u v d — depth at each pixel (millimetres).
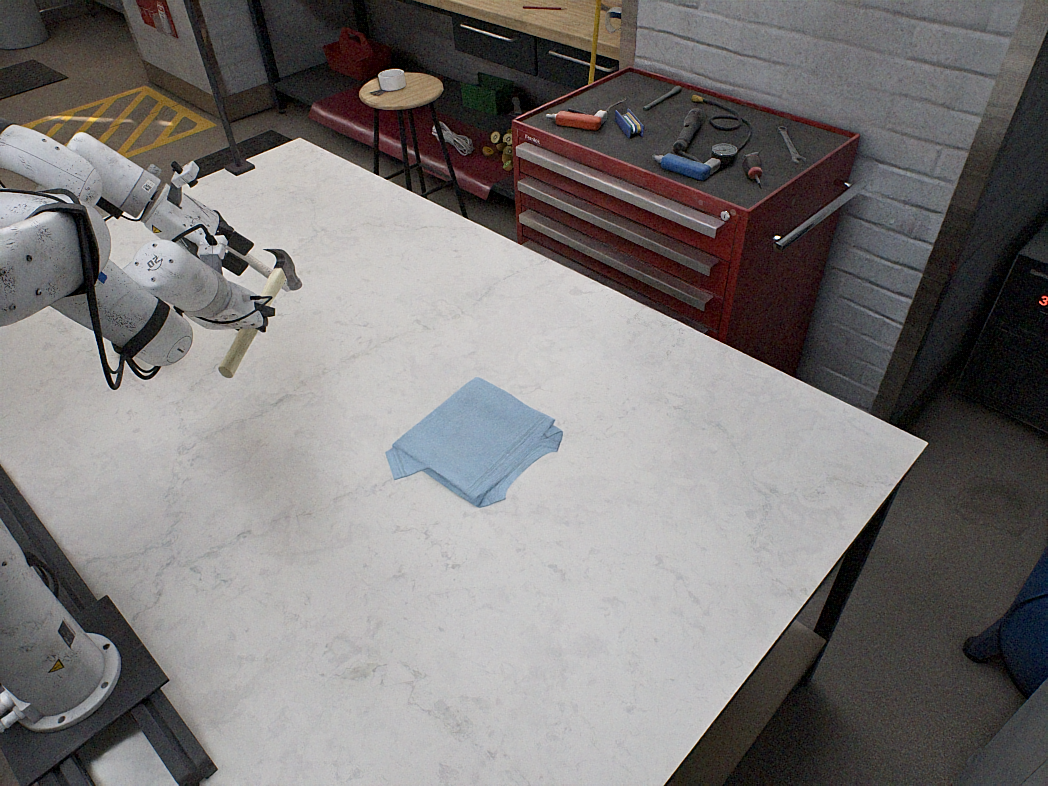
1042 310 2137
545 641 1020
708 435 1283
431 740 931
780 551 1109
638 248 1792
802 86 1798
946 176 1669
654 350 1450
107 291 895
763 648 1000
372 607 1069
